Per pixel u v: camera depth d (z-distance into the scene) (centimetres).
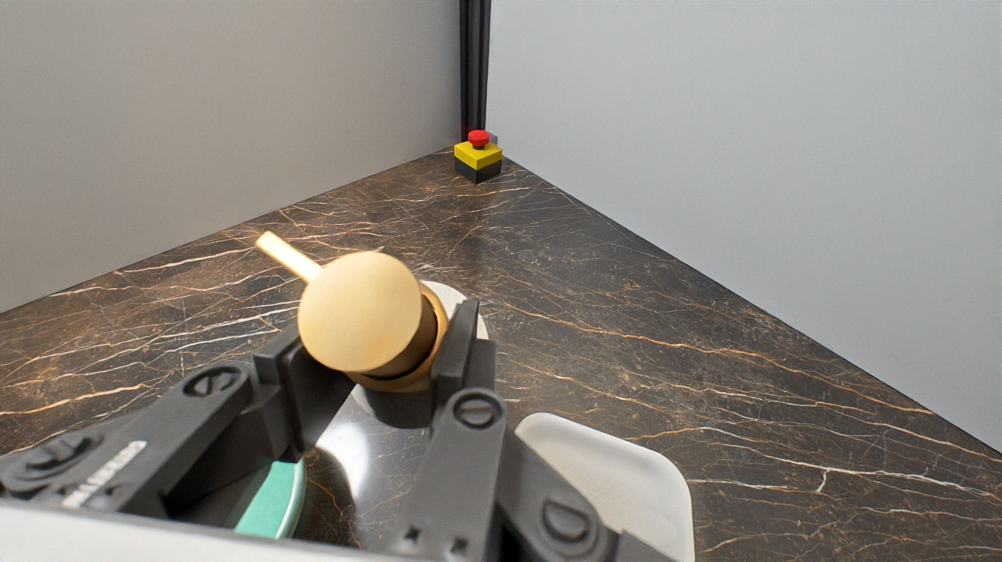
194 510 6.1
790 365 39.3
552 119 56.6
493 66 61.0
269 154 49.6
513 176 65.3
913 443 33.7
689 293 46.5
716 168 41.1
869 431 34.4
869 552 27.5
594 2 42.6
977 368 31.8
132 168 40.2
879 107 28.9
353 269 6.5
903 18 25.8
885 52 27.2
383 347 6.0
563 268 48.8
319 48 45.8
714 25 34.8
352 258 6.6
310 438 8.0
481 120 68.8
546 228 54.9
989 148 25.6
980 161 26.2
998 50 23.3
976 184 26.8
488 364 8.3
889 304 34.6
